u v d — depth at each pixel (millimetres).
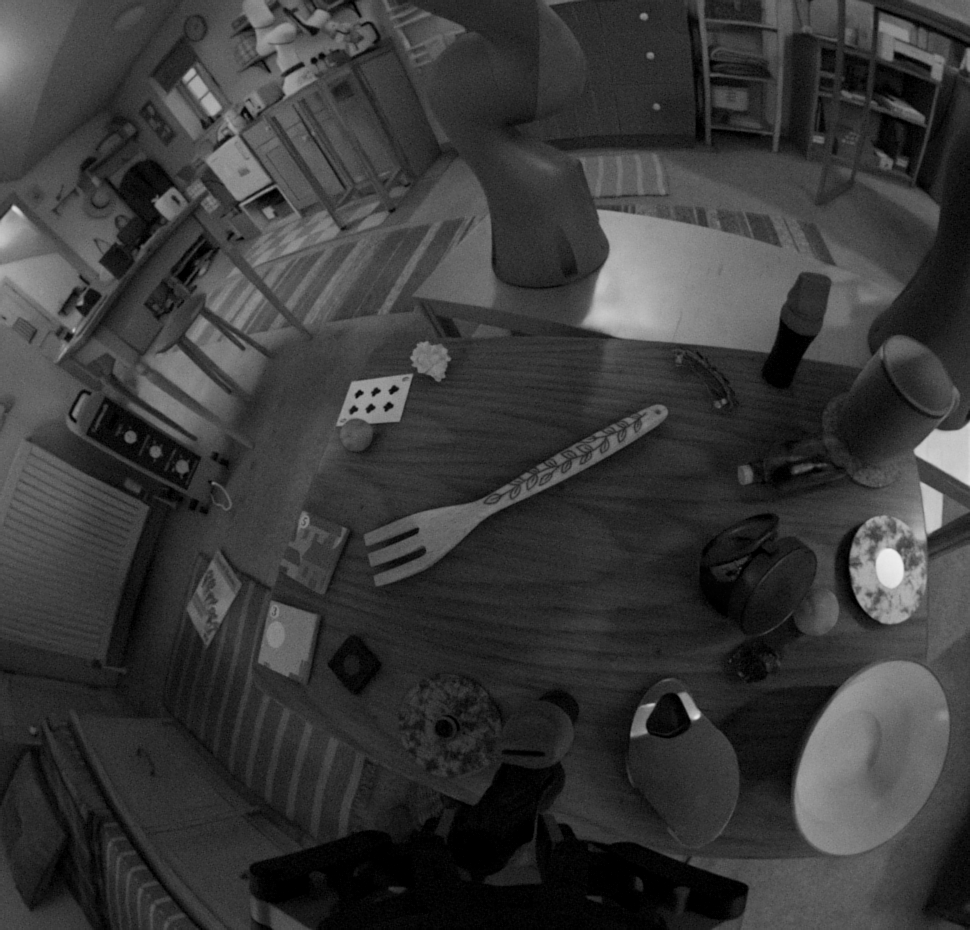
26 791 284
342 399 1252
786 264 516
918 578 177
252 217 2468
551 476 321
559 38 288
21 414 733
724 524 269
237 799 723
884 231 851
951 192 146
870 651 182
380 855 86
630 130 1400
